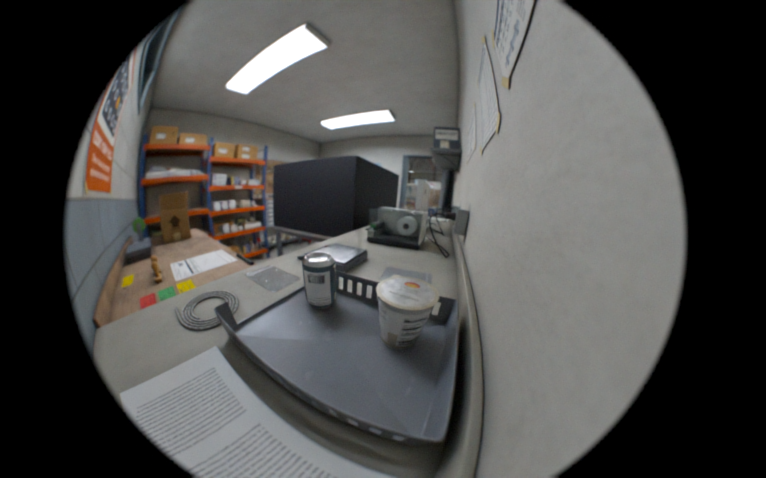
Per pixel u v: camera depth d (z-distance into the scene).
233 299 0.294
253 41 0.495
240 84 0.961
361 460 0.068
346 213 1.290
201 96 0.911
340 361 0.208
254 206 2.252
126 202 0.373
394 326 0.218
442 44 0.668
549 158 0.096
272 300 0.332
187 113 1.051
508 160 0.206
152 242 0.553
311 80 1.257
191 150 1.264
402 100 1.706
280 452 0.052
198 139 1.192
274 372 0.128
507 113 0.182
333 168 1.250
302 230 1.515
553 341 0.061
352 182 1.214
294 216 1.522
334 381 0.172
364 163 1.277
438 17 0.403
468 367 0.156
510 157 0.197
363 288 0.363
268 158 2.664
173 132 0.850
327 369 0.190
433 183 10.459
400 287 0.250
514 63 0.099
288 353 0.205
